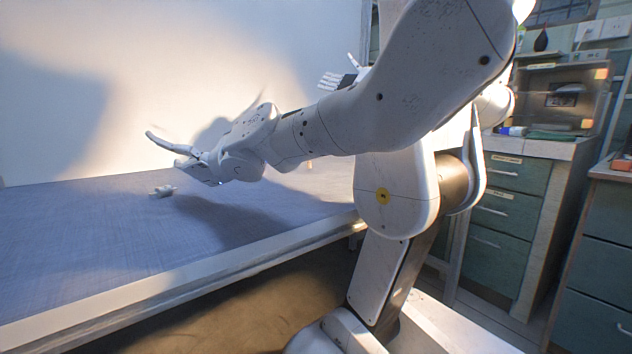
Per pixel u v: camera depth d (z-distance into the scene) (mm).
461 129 477
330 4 1255
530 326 1168
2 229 489
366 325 617
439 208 436
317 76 1299
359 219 649
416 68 221
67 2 723
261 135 380
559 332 989
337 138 316
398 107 240
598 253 874
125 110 855
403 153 397
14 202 620
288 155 400
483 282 1278
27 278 355
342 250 1758
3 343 284
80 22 747
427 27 208
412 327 644
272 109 389
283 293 1349
